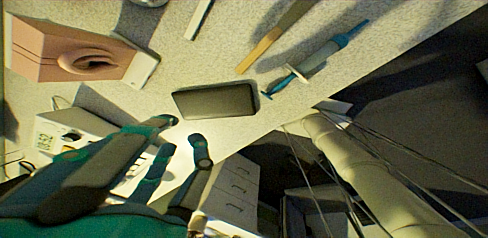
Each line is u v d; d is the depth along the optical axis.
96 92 0.239
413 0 0.138
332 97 1.033
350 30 0.147
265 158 1.458
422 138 1.134
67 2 0.172
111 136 0.109
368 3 0.143
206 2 0.149
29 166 0.406
